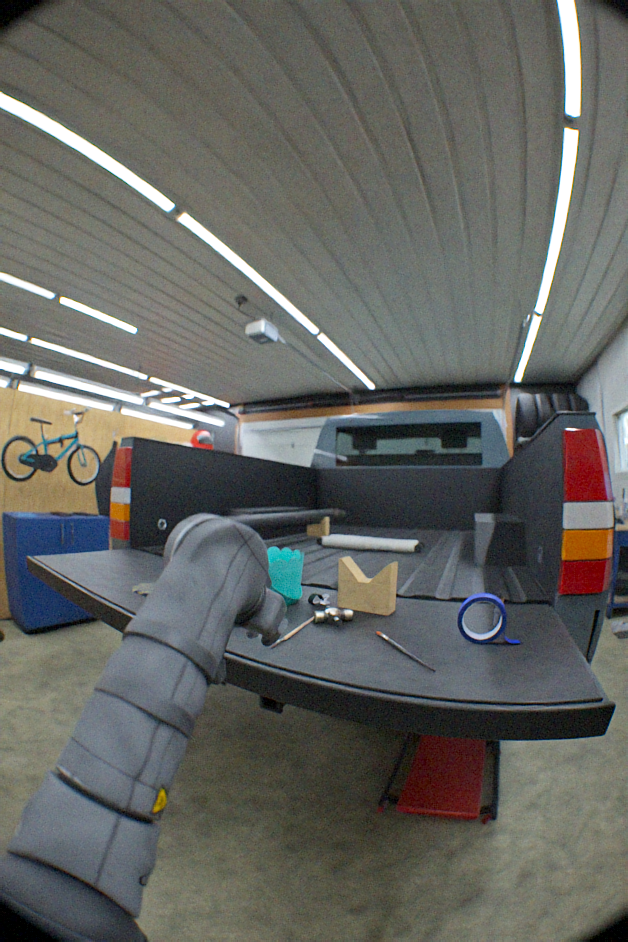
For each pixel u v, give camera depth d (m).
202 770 1.027
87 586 0.788
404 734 1.359
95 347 4.416
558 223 1.771
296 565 0.866
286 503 2.786
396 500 2.952
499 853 0.524
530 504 1.266
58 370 5.175
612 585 2.397
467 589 0.978
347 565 0.852
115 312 3.482
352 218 2.223
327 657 0.558
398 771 1.085
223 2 0.462
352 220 2.246
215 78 0.955
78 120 0.960
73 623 2.196
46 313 3.182
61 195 1.537
